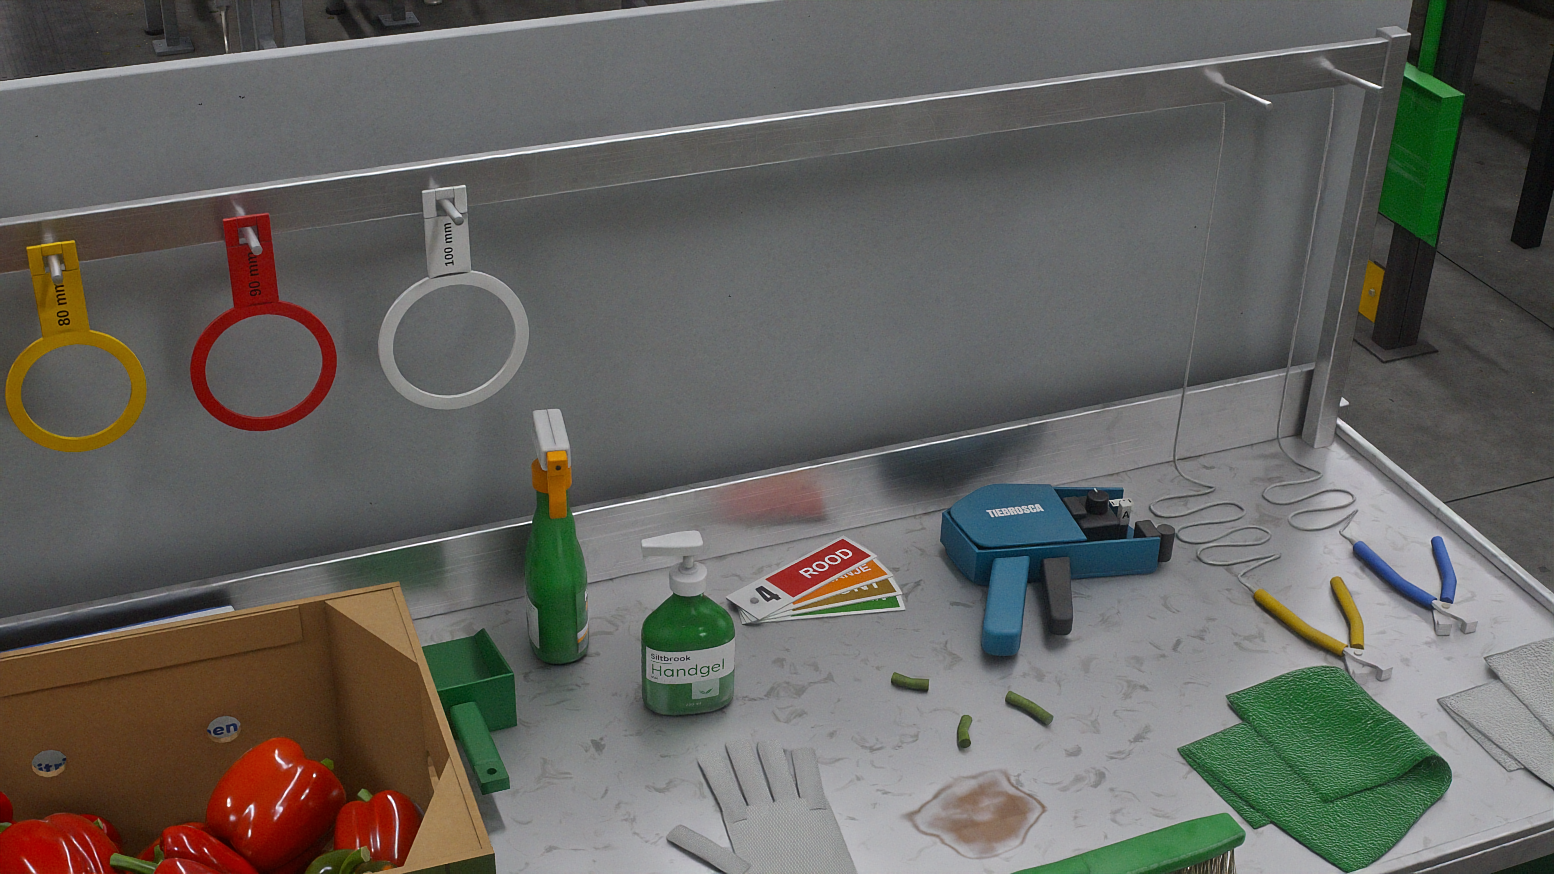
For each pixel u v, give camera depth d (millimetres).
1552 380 4075
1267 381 2043
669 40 1646
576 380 1775
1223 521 1952
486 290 1696
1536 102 5409
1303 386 2067
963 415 1967
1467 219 4738
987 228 1866
